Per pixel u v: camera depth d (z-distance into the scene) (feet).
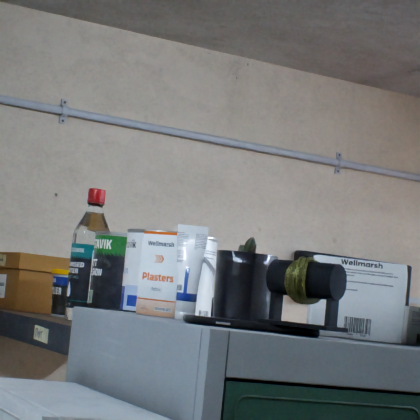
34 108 8.899
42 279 7.445
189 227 4.273
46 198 8.983
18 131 8.894
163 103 9.490
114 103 9.283
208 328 3.421
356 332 4.231
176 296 4.239
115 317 4.220
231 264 4.264
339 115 10.314
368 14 8.041
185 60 9.600
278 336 3.516
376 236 10.462
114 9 8.707
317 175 10.182
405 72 9.746
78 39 9.155
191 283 4.215
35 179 8.946
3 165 8.829
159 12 8.644
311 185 10.148
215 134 9.711
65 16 9.108
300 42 9.094
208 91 9.693
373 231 10.448
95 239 6.060
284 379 3.521
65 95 9.087
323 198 10.204
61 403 3.693
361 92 10.436
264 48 9.442
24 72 8.933
